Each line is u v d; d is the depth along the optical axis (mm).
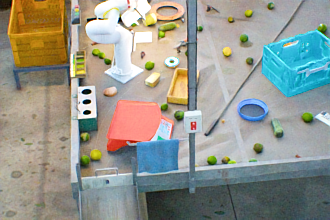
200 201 4376
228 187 4471
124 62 4207
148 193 4444
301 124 3862
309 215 4259
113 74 4277
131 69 4298
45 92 5342
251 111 3956
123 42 4101
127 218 3424
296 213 4275
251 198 4385
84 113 3904
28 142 4877
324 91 4098
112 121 3713
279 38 4572
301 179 4509
